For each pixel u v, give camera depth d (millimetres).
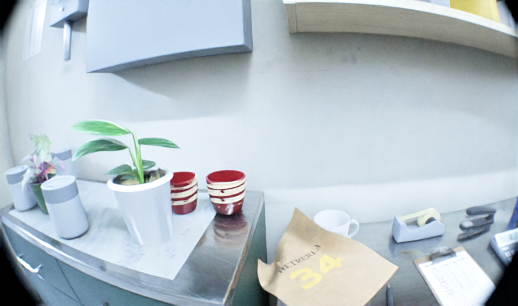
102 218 488
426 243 484
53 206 352
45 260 366
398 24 419
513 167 524
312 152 627
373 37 544
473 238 433
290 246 569
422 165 588
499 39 328
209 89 632
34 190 425
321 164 630
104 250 368
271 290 435
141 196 375
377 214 635
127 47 527
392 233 556
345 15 401
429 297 314
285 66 594
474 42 426
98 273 313
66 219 368
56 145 771
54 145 774
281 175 651
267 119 627
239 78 616
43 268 383
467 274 324
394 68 552
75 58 679
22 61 736
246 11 515
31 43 704
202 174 684
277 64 595
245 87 618
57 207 356
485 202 569
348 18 420
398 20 390
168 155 689
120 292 319
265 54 594
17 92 776
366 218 642
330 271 462
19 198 432
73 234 377
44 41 691
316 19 441
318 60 579
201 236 447
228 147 657
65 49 619
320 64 580
